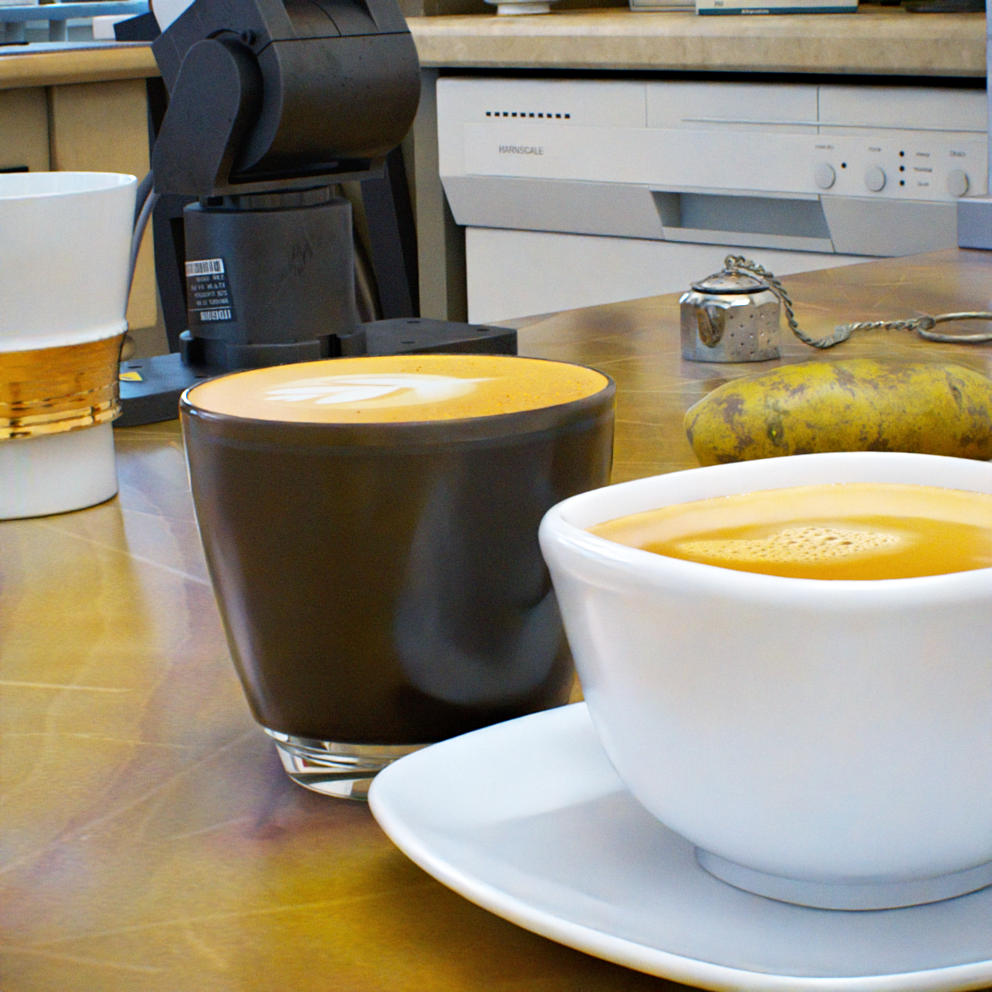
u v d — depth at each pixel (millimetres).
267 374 522
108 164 1905
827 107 1781
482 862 417
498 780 461
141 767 517
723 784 397
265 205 952
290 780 506
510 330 1031
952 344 1032
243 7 916
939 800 389
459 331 1032
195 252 961
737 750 392
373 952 416
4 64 1792
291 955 416
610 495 446
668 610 392
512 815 449
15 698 568
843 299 1172
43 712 557
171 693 569
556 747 476
